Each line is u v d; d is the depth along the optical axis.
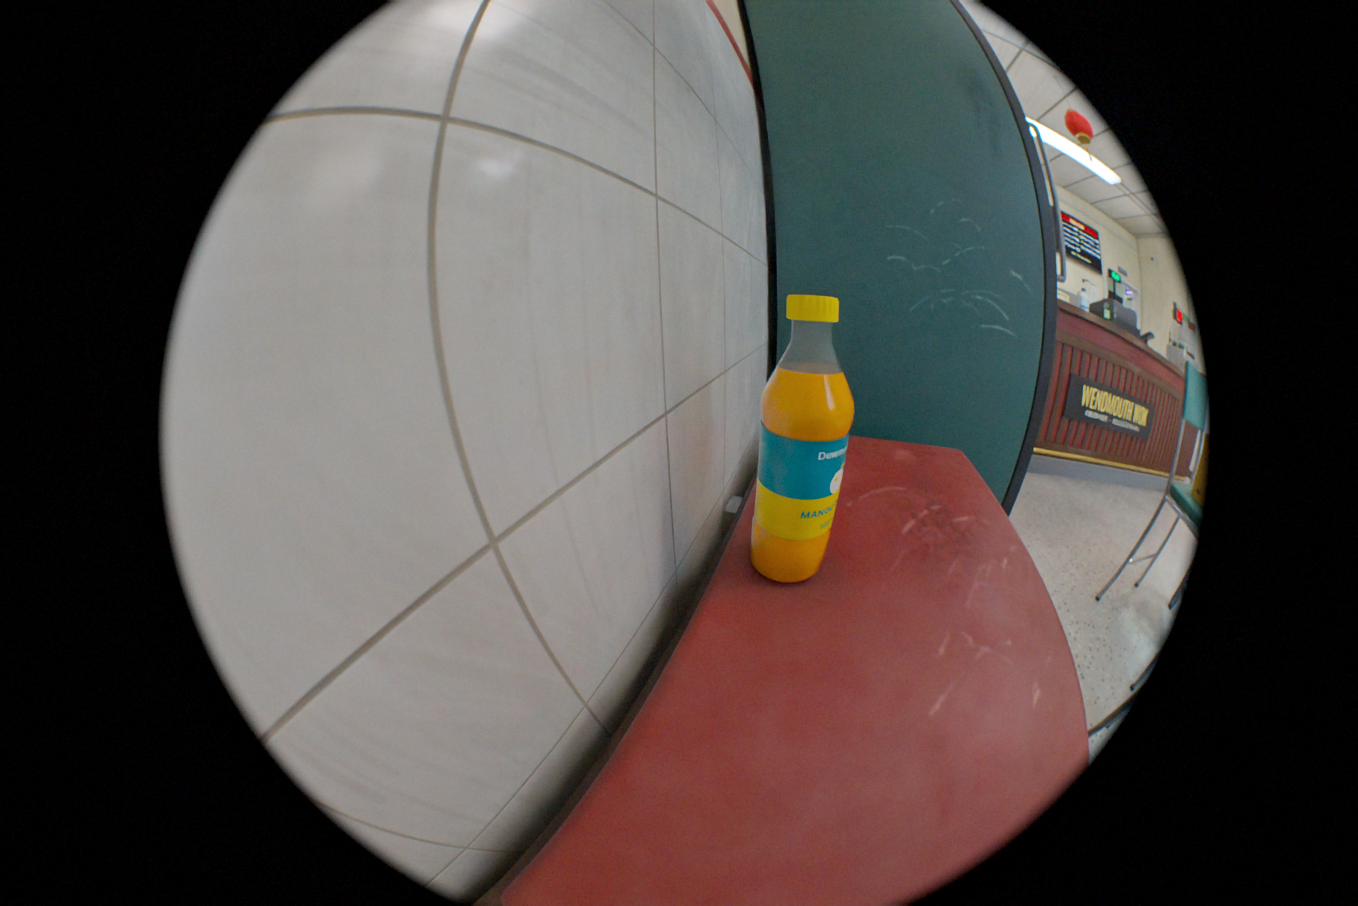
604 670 0.185
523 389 0.115
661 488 0.243
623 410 0.183
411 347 0.070
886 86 0.292
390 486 0.067
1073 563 0.505
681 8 0.124
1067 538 0.619
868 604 0.210
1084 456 0.857
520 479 0.118
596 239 0.137
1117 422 0.651
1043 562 0.588
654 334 0.205
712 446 0.351
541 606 0.130
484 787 0.071
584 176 0.117
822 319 0.180
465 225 0.075
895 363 0.534
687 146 0.203
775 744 0.121
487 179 0.075
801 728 0.128
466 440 0.093
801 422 0.191
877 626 0.188
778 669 0.172
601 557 0.176
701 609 0.230
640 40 0.107
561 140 0.097
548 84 0.075
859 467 0.417
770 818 0.076
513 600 0.114
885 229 0.447
